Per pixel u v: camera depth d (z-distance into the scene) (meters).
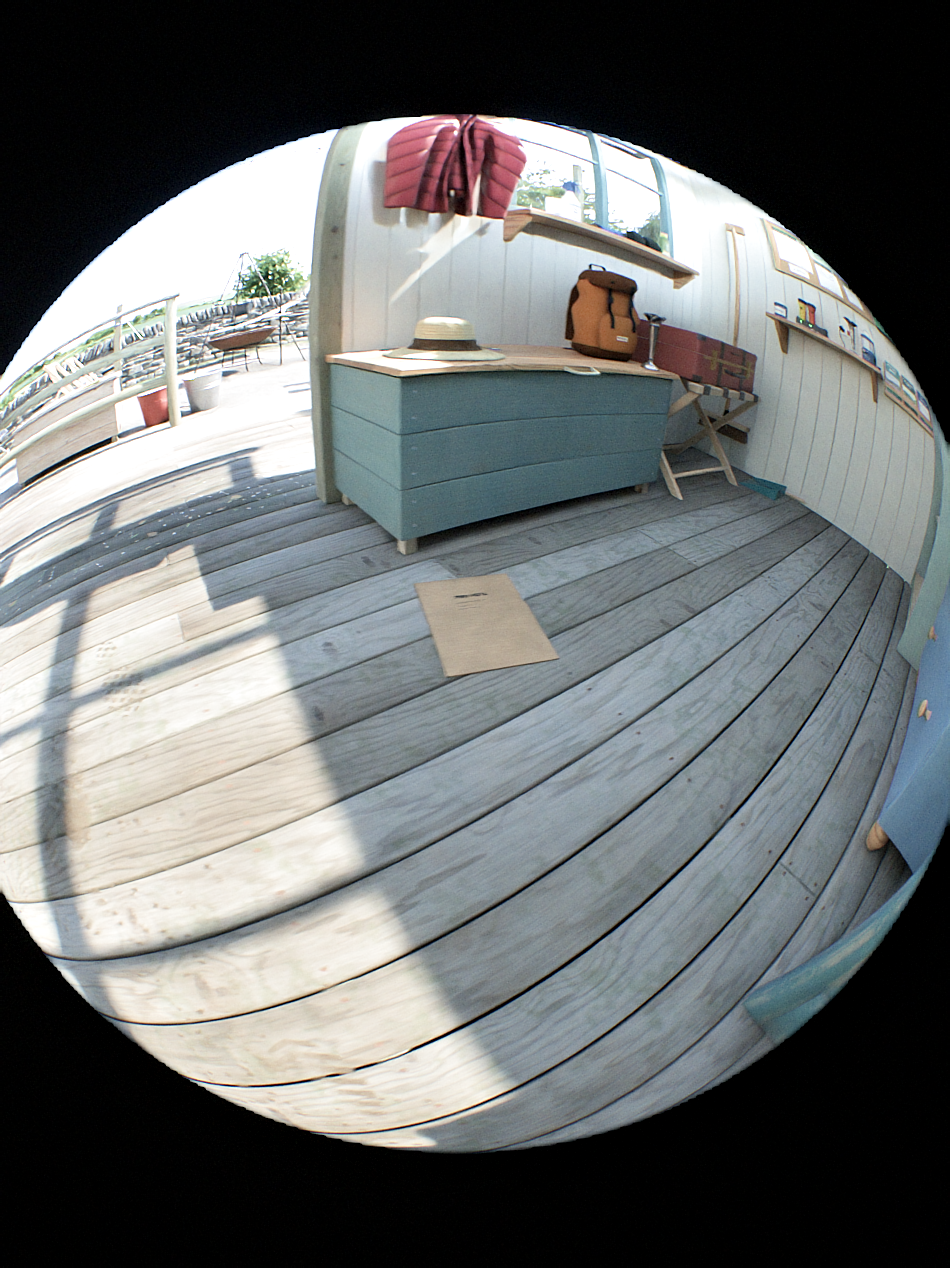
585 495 1.405
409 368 0.869
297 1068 0.328
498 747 0.751
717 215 1.209
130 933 0.427
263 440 1.986
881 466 1.300
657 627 1.002
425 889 0.563
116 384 2.264
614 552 1.245
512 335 1.405
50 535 1.355
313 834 0.614
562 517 1.389
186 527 1.314
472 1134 0.248
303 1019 0.396
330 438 1.290
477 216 1.038
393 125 0.565
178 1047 0.285
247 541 1.234
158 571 1.119
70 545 1.269
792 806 0.635
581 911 0.537
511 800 0.691
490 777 0.707
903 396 0.918
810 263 0.913
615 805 0.667
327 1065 0.342
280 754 0.728
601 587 1.110
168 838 0.570
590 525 1.361
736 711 0.812
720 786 0.683
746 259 1.316
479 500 1.192
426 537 1.257
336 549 1.201
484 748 0.749
